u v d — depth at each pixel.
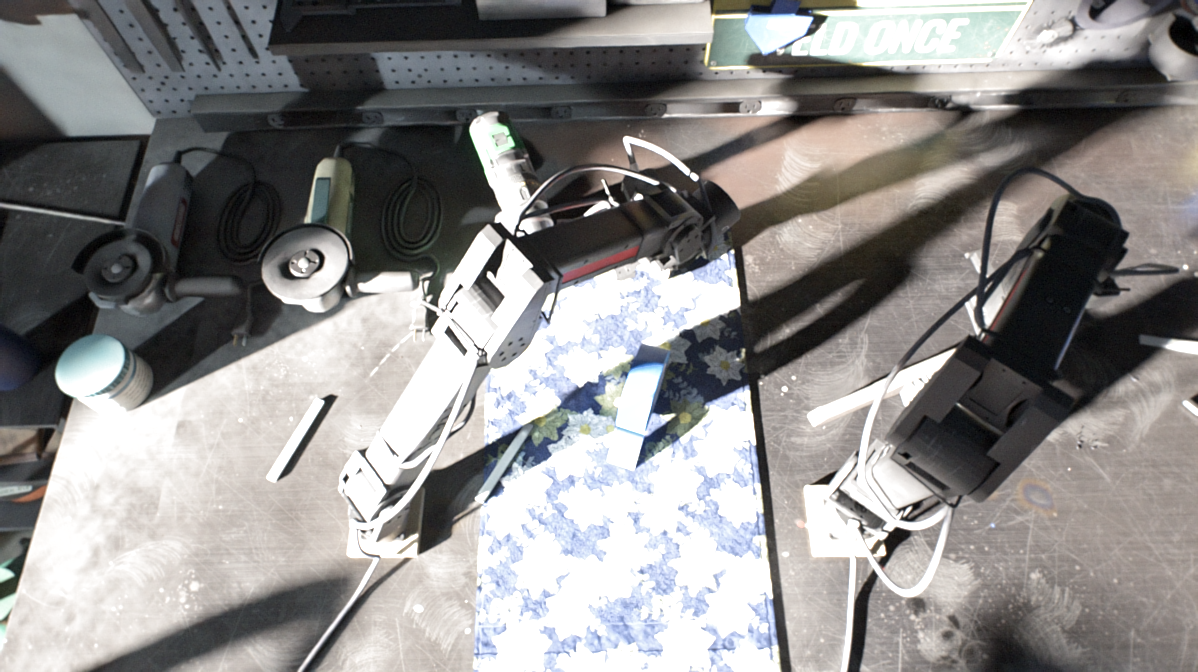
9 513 1.801
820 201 1.199
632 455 0.998
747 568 0.952
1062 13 1.144
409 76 1.226
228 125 1.260
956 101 1.249
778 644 0.917
